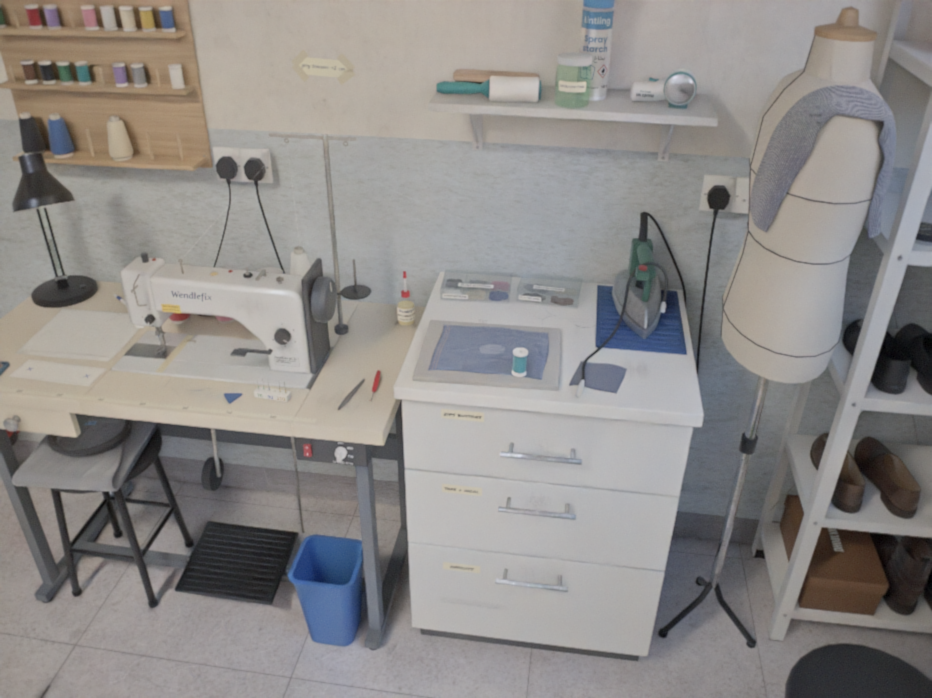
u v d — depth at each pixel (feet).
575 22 5.727
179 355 6.249
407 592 7.448
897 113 5.718
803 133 4.441
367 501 6.134
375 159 6.490
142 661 6.754
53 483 6.314
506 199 6.506
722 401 7.202
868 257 6.309
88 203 7.092
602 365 5.572
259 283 5.756
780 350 5.065
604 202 6.398
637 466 5.484
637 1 5.594
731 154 6.052
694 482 7.724
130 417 5.733
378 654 6.858
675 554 7.886
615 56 5.808
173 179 6.847
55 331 6.560
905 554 6.565
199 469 8.608
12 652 6.798
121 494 6.682
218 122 6.518
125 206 7.054
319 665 6.755
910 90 5.625
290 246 7.022
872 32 4.469
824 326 5.011
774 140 4.652
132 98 6.467
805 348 5.026
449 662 6.798
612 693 6.553
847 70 4.468
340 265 7.049
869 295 6.473
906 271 6.321
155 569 7.640
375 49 6.032
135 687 6.537
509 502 5.743
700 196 6.257
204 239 7.112
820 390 6.996
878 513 6.277
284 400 5.740
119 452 6.612
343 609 6.591
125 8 5.959
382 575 7.621
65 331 6.562
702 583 7.292
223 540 7.503
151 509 8.345
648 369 5.563
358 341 6.476
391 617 7.198
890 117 4.350
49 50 6.353
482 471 5.708
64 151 6.585
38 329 6.588
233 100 6.402
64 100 6.560
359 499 6.136
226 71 6.286
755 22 5.550
